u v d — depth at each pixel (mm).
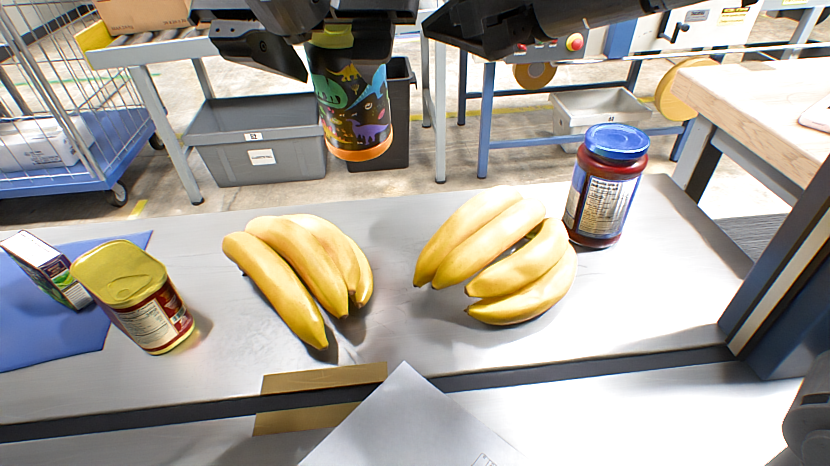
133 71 1584
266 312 479
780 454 315
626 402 386
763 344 389
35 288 518
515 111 2590
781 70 635
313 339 405
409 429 372
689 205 596
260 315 476
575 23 254
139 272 417
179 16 1669
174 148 1795
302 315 401
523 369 419
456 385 409
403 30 1594
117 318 411
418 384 405
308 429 377
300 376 417
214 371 425
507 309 433
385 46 313
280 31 296
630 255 526
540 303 439
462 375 416
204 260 546
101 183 1795
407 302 482
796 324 355
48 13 4208
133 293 394
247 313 479
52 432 388
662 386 396
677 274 500
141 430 382
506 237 436
